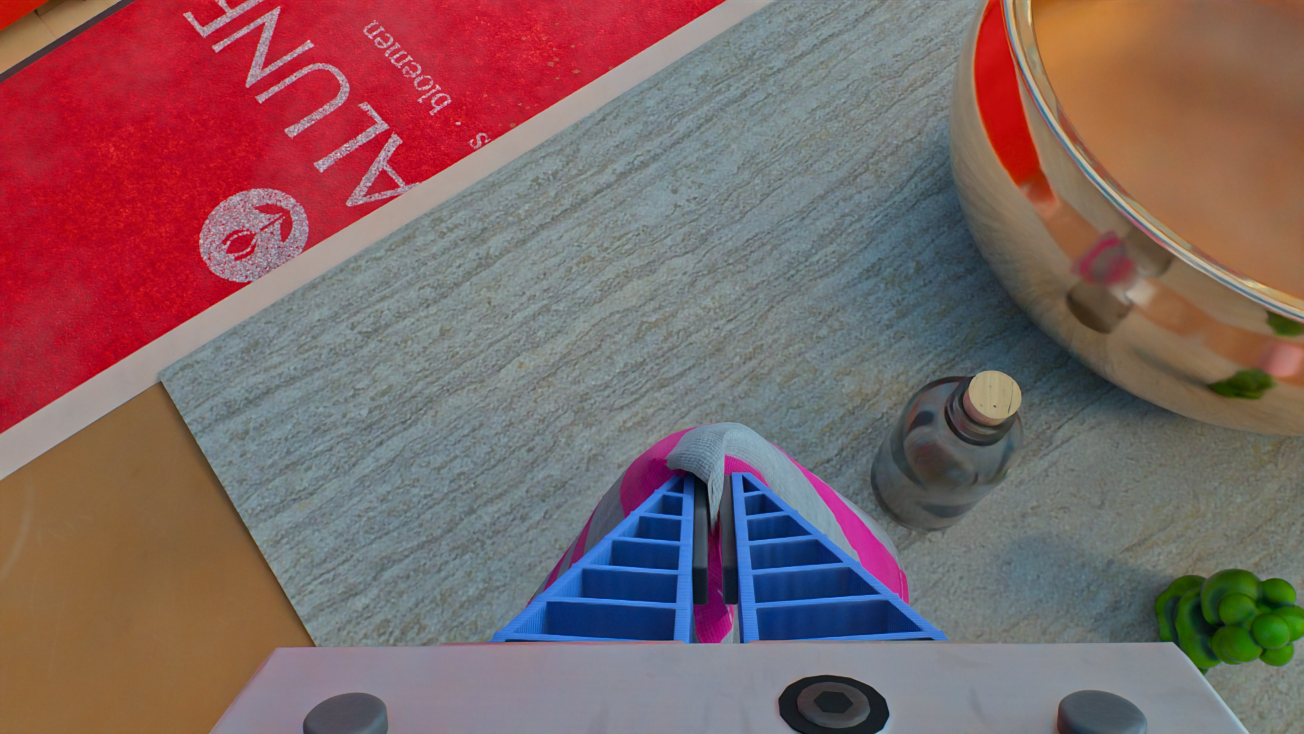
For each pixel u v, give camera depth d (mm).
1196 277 318
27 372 1385
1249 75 470
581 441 405
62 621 380
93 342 1402
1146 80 470
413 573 385
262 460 403
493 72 1580
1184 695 78
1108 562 385
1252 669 369
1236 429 370
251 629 378
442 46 1600
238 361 420
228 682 371
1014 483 397
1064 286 353
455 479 399
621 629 120
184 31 1614
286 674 85
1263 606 328
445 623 377
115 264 1450
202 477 401
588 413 410
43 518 395
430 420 409
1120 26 474
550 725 77
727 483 161
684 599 120
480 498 396
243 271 1444
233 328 425
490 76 1577
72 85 1575
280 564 387
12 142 1534
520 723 78
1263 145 456
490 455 403
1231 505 393
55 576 386
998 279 393
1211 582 341
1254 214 442
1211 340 329
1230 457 401
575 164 457
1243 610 325
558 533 390
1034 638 374
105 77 1580
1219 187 448
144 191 1498
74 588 385
